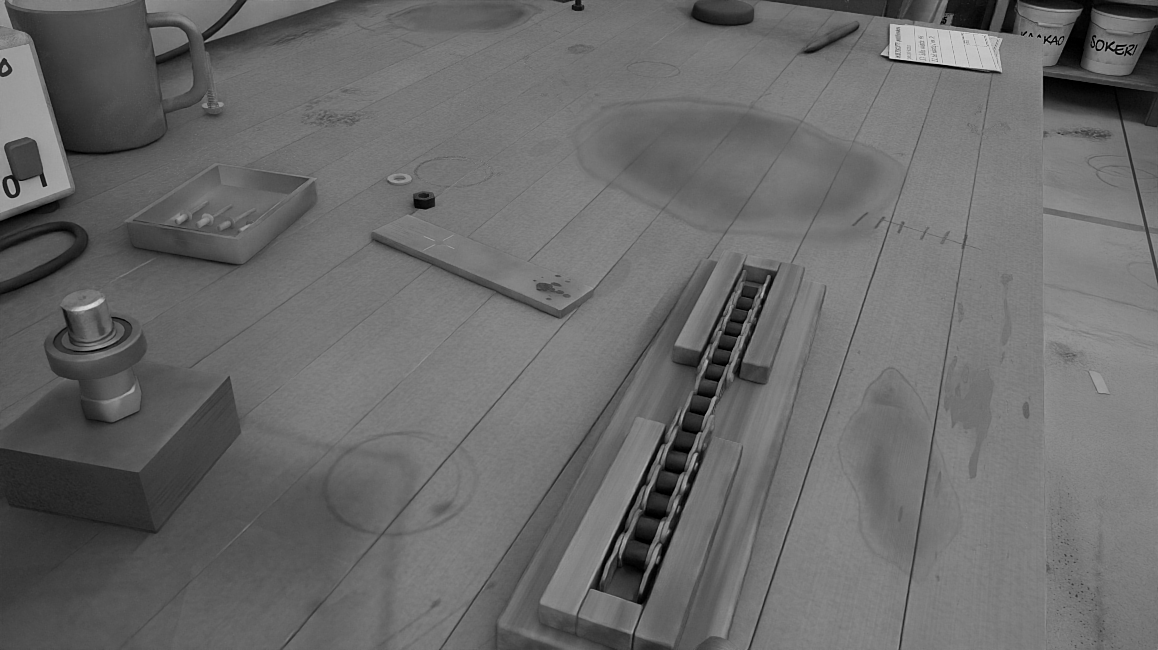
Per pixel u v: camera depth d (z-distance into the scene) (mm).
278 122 688
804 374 436
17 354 421
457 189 600
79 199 560
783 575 328
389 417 394
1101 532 1601
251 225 504
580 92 782
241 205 555
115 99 604
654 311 480
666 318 475
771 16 1046
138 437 330
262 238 512
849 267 532
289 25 918
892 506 361
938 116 770
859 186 635
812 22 1030
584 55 880
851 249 552
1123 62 3480
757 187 626
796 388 401
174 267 495
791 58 901
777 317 430
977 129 747
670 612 279
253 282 486
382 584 316
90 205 554
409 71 809
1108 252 2546
